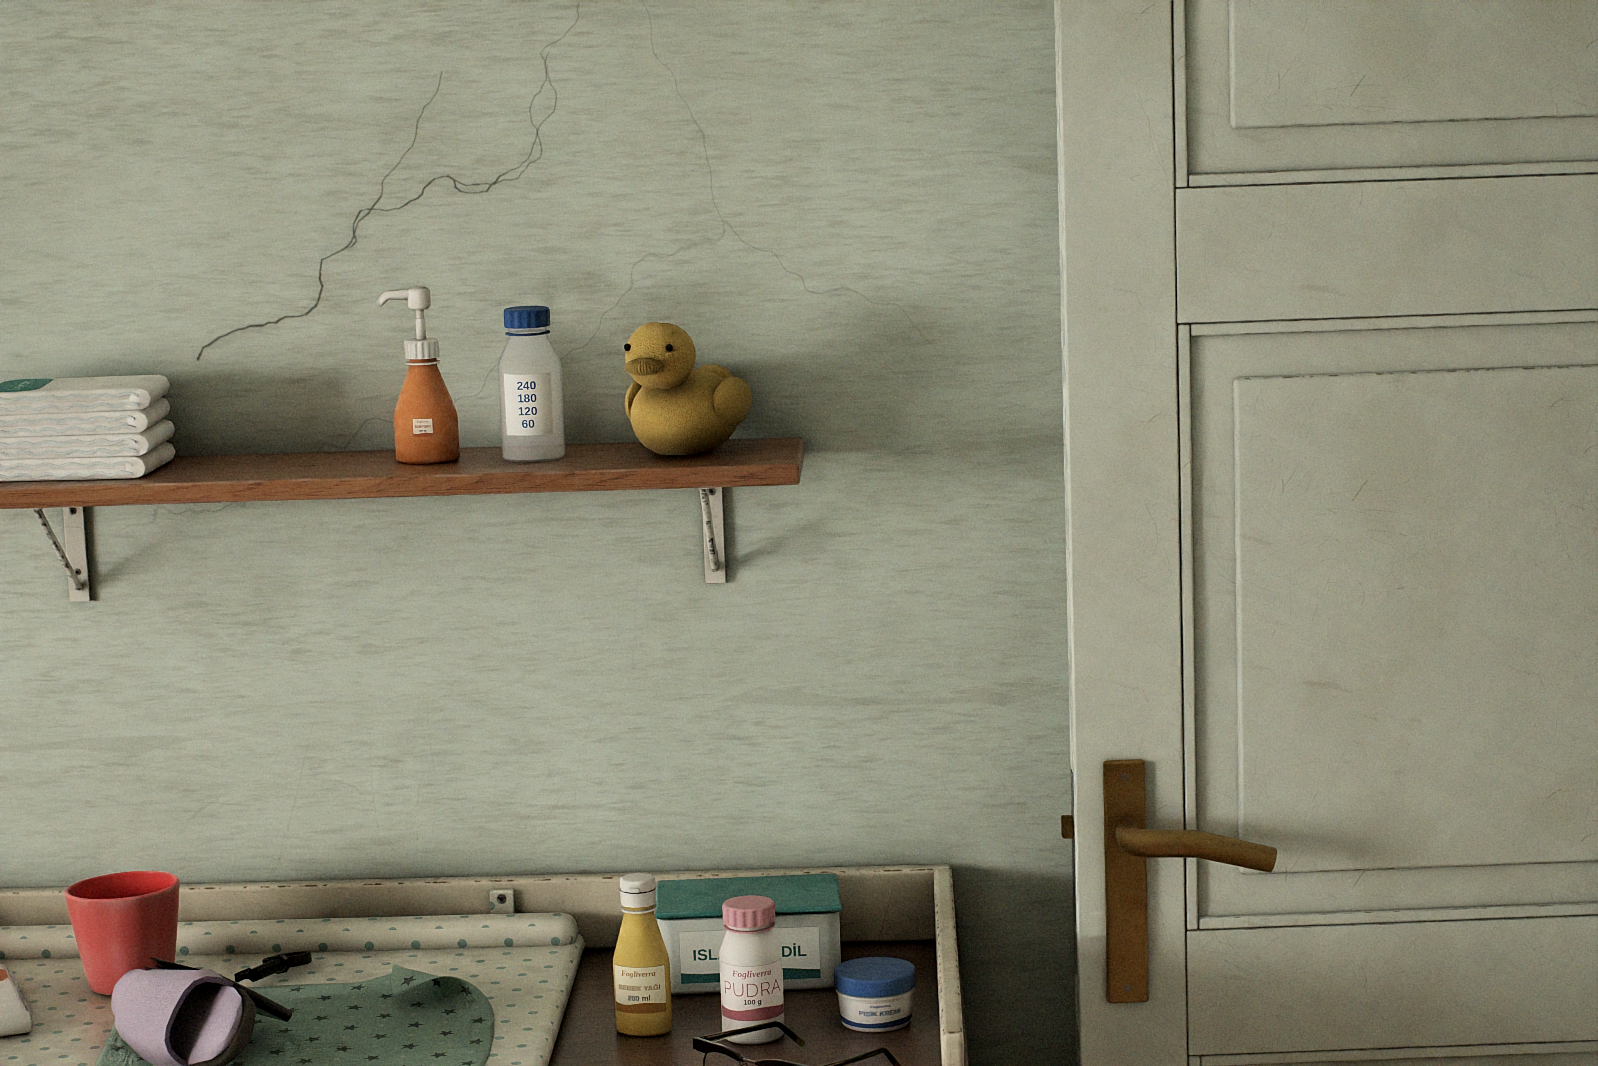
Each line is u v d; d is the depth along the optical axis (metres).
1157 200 2.841
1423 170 2.839
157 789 3.172
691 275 3.069
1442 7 2.816
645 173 3.054
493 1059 2.784
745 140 3.046
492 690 3.145
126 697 3.156
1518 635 2.914
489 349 3.087
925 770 3.148
